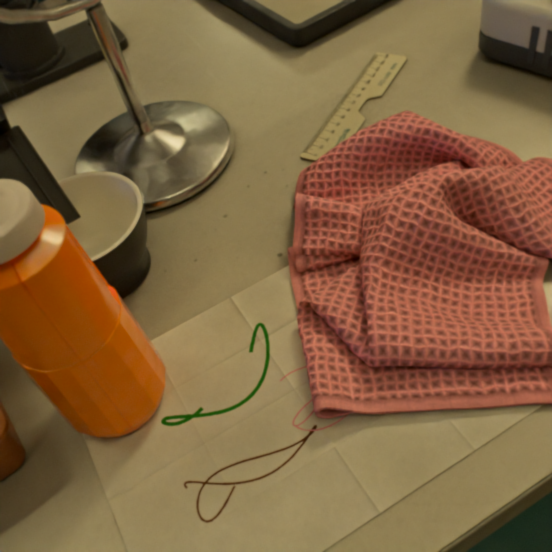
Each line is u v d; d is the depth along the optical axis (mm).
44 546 328
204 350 389
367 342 353
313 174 451
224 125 515
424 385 341
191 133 508
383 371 351
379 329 343
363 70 547
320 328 372
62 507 340
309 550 304
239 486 330
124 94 466
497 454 319
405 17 594
